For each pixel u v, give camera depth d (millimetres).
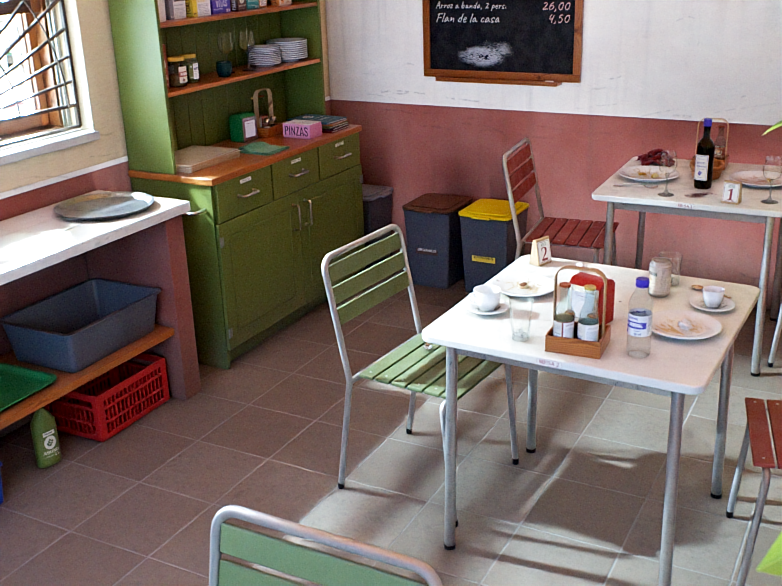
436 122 5302
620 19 4661
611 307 2748
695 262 4875
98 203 3792
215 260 4117
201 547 3046
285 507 3245
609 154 4903
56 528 3167
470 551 2986
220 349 4274
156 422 3845
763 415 2826
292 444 3647
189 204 3812
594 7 4700
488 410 3860
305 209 4643
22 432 3798
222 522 1749
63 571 2949
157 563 2974
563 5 4755
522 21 4879
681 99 4648
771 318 4641
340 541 1628
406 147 5441
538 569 2892
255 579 1726
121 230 3493
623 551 2964
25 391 3387
